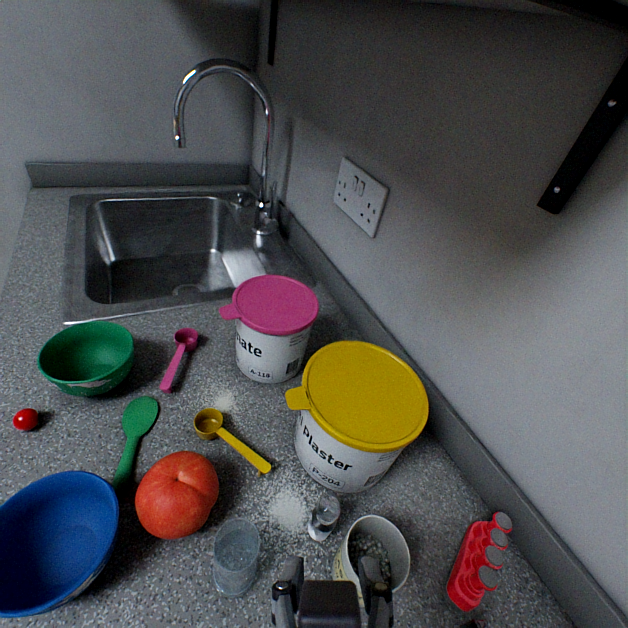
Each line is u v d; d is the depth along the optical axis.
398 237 0.535
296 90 0.752
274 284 0.535
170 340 0.578
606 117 0.277
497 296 0.399
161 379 0.519
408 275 0.529
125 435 0.447
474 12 0.368
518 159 0.353
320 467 0.415
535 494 0.397
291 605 0.179
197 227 1.046
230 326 0.625
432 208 0.465
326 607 0.125
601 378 0.318
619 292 0.295
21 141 0.831
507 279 0.385
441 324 0.485
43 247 0.712
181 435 0.458
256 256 0.816
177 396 0.501
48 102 0.806
